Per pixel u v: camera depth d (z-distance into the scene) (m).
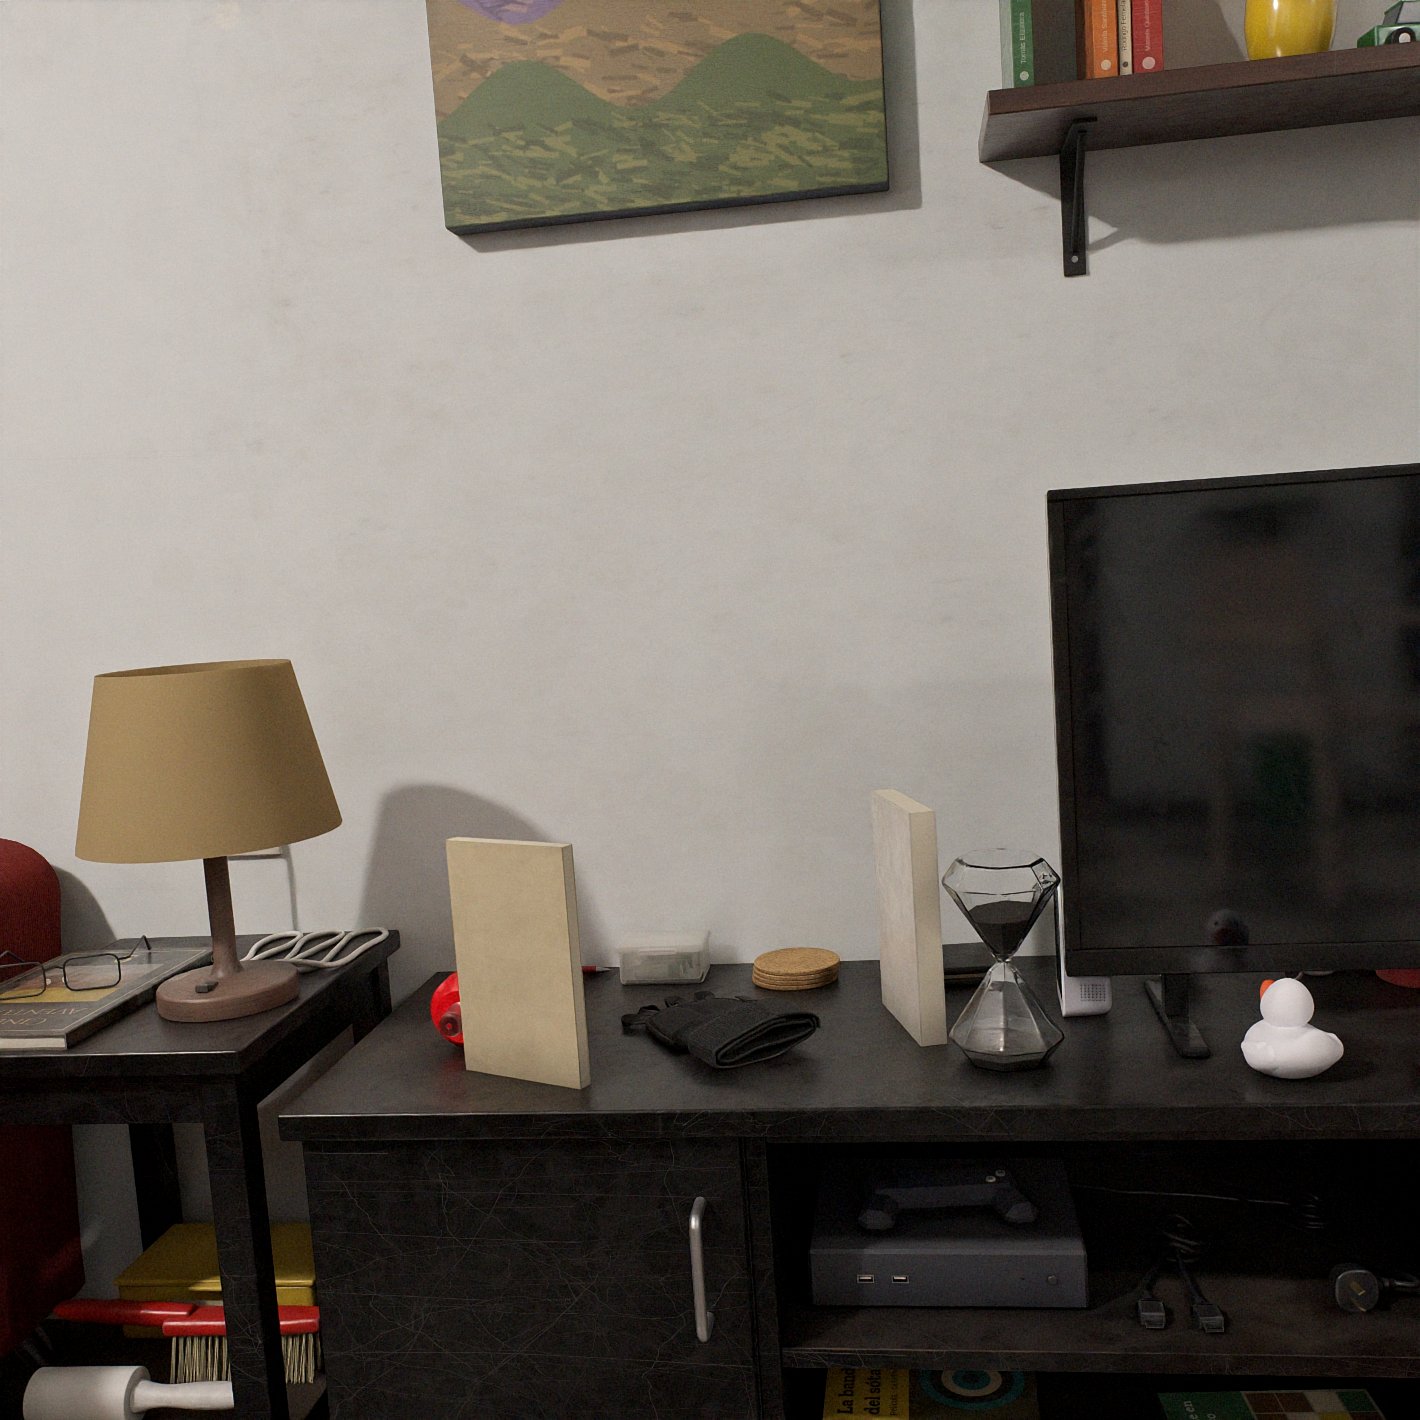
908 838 1.227
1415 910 1.207
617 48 1.416
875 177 1.397
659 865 1.548
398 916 1.596
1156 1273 1.264
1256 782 1.212
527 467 1.515
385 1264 1.201
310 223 1.515
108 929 1.647
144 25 1.514
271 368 1.540
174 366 1.555
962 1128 1.106
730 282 1.463
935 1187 1.288
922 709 1.489
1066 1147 1.509
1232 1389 1.415
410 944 1.598
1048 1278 1.206
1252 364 1.404
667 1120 1.138
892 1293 1.229
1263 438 1.411
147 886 1.634
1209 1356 1.136
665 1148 1.154
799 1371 1.331
